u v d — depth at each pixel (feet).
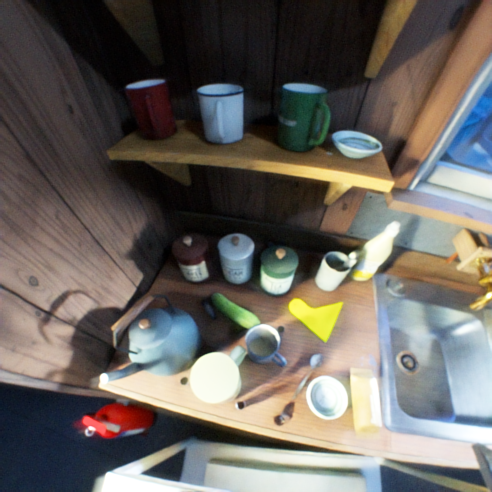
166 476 3.474
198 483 3.076
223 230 2.378
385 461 3.009
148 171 1.896
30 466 3.363
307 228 2.157
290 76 1.125
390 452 1.377
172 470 3.523
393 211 1.748
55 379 1.354
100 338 1.746
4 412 3.825
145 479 1.421
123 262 1.857
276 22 0.908
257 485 2.838
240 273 1.967
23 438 3.606
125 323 1.148
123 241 1.799
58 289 1.281
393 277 2.190
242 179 1.832
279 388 1.614
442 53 0.843
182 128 1.365
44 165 1.007
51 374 1.318
